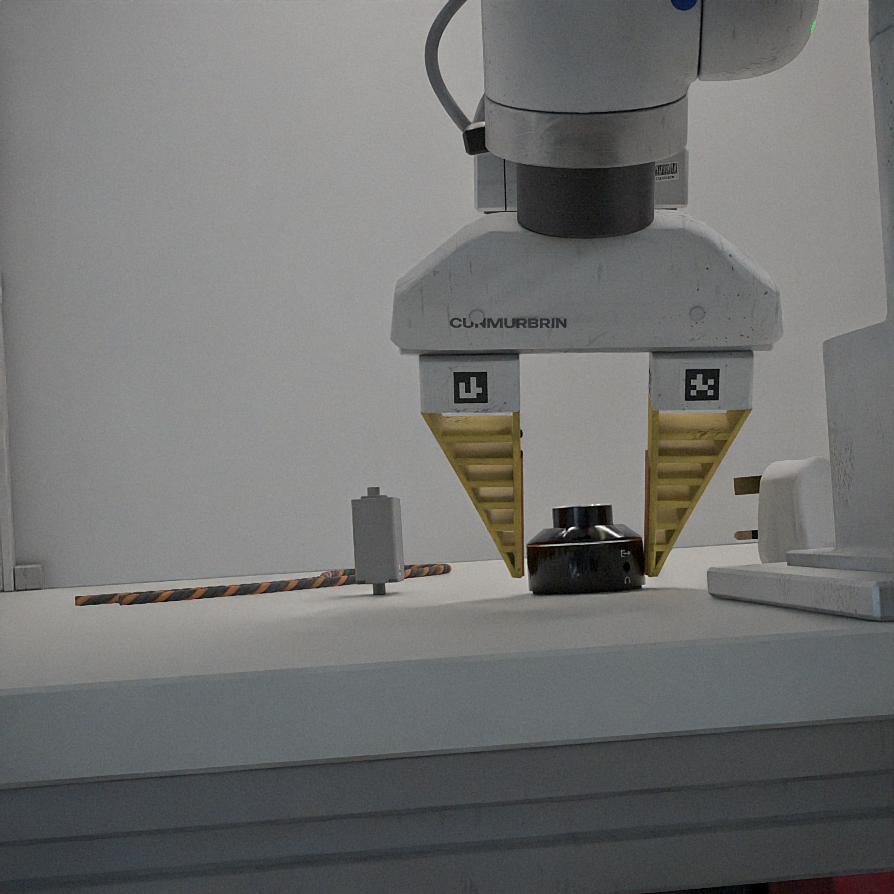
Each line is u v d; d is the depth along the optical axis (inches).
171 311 49.90
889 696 18.18
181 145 50.13
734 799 18.72
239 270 50.18
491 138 26.00
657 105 25.28
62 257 49.59
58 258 49.58
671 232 26.44
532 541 29.15
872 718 18.18
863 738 18.53
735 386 27.48
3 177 49.48
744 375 27.41
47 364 49.41
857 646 18.16
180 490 49.72
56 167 49.68
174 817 17.63
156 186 50.00
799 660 18.08
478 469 28.81
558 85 24.76
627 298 26.80
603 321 26.96
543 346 27.20
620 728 17.82
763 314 26.88
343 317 50.49
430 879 17.92
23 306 49.40
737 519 51.66
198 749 17.30
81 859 17.86
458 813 18.35
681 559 41.72
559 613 23.74
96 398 49.54
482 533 50.72
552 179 25.85
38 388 49.36
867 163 52.61
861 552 21.54
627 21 24.35
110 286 49.72
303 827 18.15
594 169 25.63
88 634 25.58
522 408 51.02
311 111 50.63
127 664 19.33
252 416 50.05
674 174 28.82
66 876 17.79
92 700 17.19
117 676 17.80
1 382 48.48
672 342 27.07
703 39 24.48
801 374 52.08
